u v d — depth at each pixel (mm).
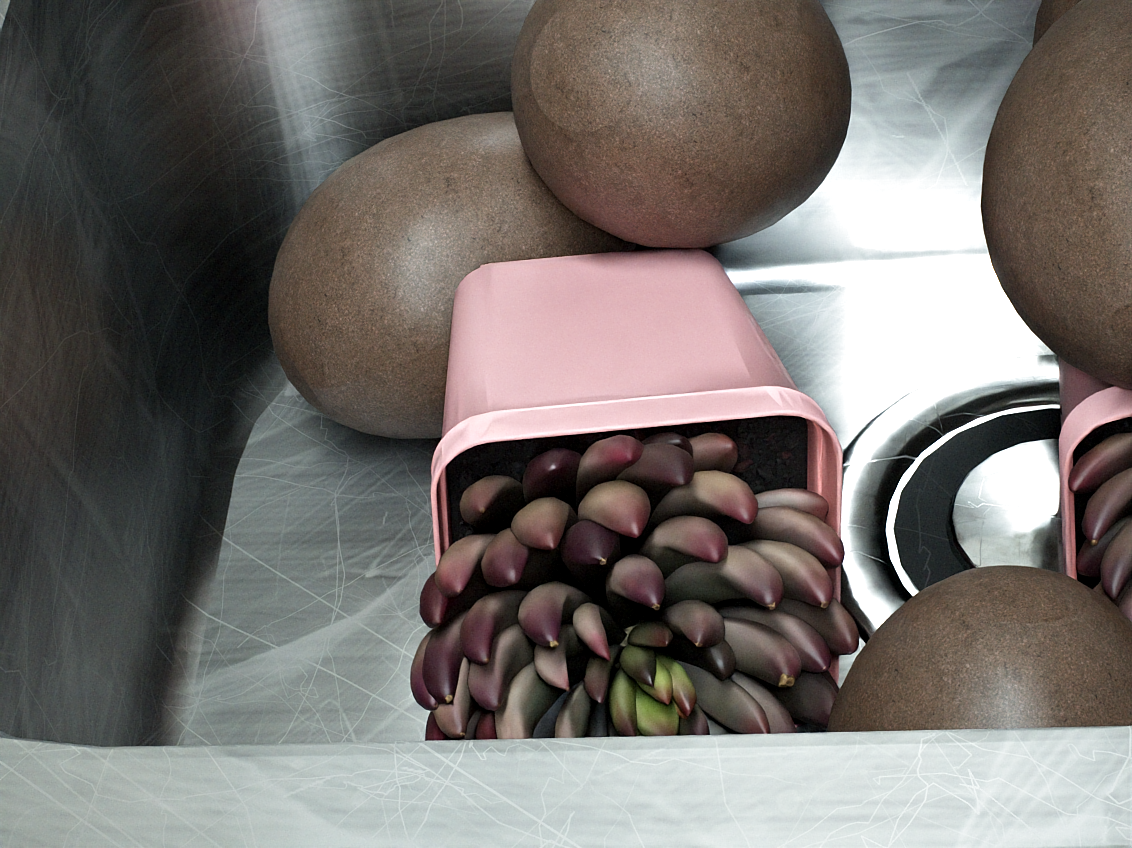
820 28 576
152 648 594
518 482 535
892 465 614
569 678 538
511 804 412
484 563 520
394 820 413
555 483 529
